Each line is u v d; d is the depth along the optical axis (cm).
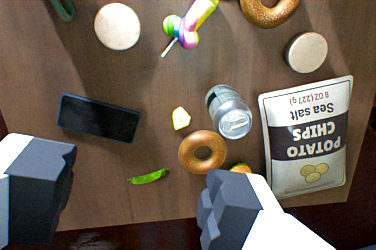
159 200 65.7
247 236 6.7
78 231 162.6
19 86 50.8
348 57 55.4
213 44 51.4
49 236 6.0
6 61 48.8
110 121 54.7
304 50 51.6
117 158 59.5
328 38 53.3
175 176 63.2
